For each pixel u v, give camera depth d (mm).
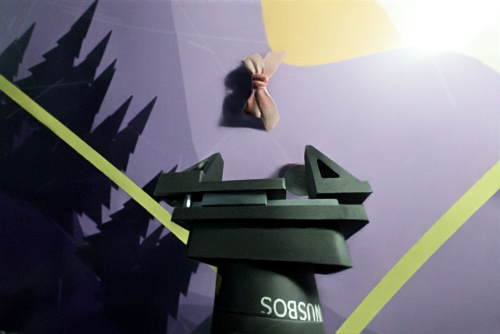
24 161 289
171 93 258
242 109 243
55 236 281
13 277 289
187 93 255
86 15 276
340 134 226
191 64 254
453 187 210
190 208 104
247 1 244
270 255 84
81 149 276
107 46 272
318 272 125
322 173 142
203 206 108
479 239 207
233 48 246
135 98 265
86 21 276
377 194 220
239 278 85
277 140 236
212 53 250
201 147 251
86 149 275
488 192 206
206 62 251
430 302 213
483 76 208
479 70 208
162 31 260
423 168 214
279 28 237
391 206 218
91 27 275
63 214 280
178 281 254
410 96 216
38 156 286
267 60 233
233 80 245
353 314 223
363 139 222
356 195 117
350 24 226
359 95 223
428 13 215
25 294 286
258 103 226
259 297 78
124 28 268
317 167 130
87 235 274
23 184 289
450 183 211
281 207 93
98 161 273
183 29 256
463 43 210
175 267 255
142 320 260
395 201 217
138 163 264
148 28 263
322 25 230
